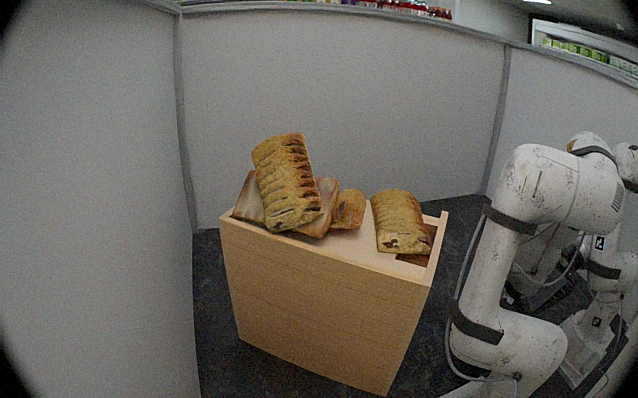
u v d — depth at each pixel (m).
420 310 0.400
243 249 0.495
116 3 0.236
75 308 0.147
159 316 0.366
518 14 3.819
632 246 0.581
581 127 0.759
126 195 0.308
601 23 2.355
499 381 0.331
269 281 0.500
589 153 0.288
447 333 0.361
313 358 0.547
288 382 0.545
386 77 0.928
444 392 0.516
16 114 0.097
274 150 0.494
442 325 0.678
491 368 0.313
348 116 0.951
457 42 0.937
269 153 0.499
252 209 0.492
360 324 0.457
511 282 0.507
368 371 0.501
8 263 0.084
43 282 0.115
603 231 0.257
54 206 0.142
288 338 0.550
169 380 0.322
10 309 0.077
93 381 0.137
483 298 0.313
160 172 0.524
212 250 0.886
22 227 0.103
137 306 0.283
